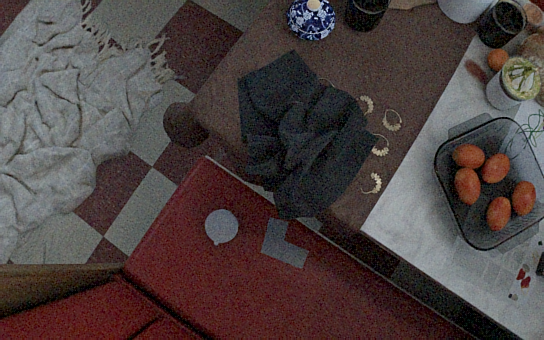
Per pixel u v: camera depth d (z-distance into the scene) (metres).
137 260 1.134
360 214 0.878
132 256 1.140
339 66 0.936
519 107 0.938
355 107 0.892
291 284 1.138
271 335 1.112
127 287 1.110
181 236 1.150
